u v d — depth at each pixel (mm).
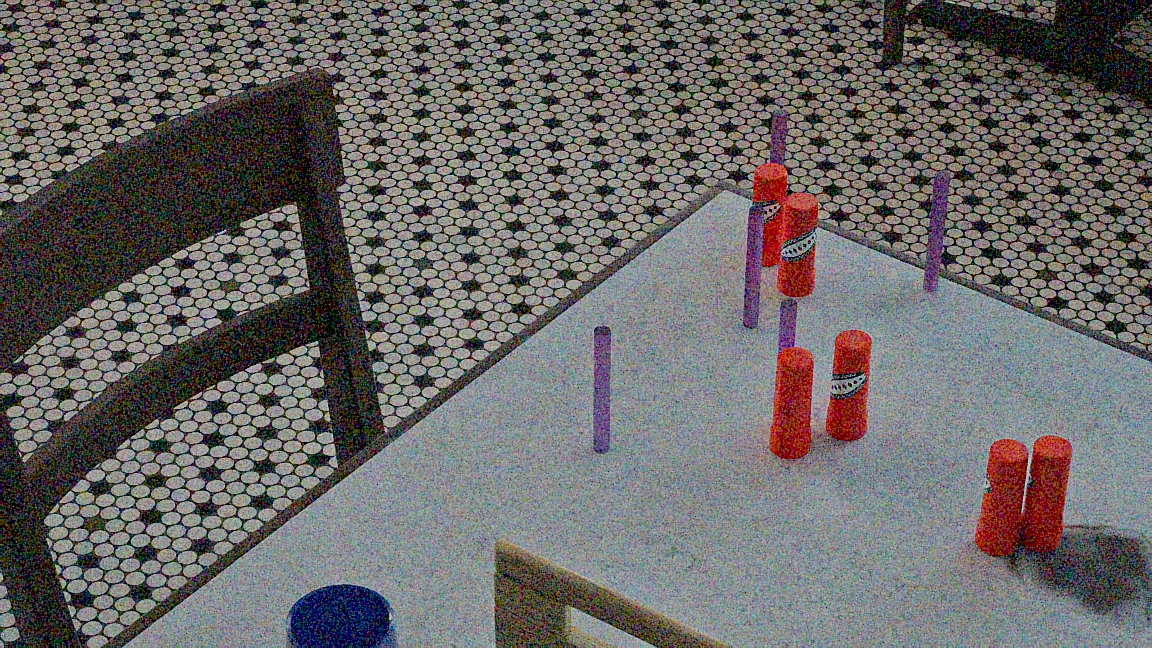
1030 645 1446
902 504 1552
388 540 1523
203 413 2825
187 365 1904
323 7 3638
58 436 1814
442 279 3051
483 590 1485
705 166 3271
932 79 3465
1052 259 3090
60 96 3421
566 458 1590
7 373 2888
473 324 2971
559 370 1669
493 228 3146
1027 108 3399
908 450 1597
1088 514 1544
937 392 1649
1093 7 3376
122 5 3642
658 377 1662
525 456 1592
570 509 1548
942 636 1452
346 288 1965
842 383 1579
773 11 3630
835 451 1596
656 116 3379
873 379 1661
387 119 3371
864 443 1603
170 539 2642
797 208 1698
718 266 1773
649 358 1680
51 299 1766
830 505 1551
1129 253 3101
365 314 2988
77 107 3396
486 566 1503
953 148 3311
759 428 1616
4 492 1737
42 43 3546
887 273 1766
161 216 1836
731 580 1492
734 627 1458
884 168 3268
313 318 1968
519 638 1289
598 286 1752
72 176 1761
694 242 1799
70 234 1766
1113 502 1554
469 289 3033
